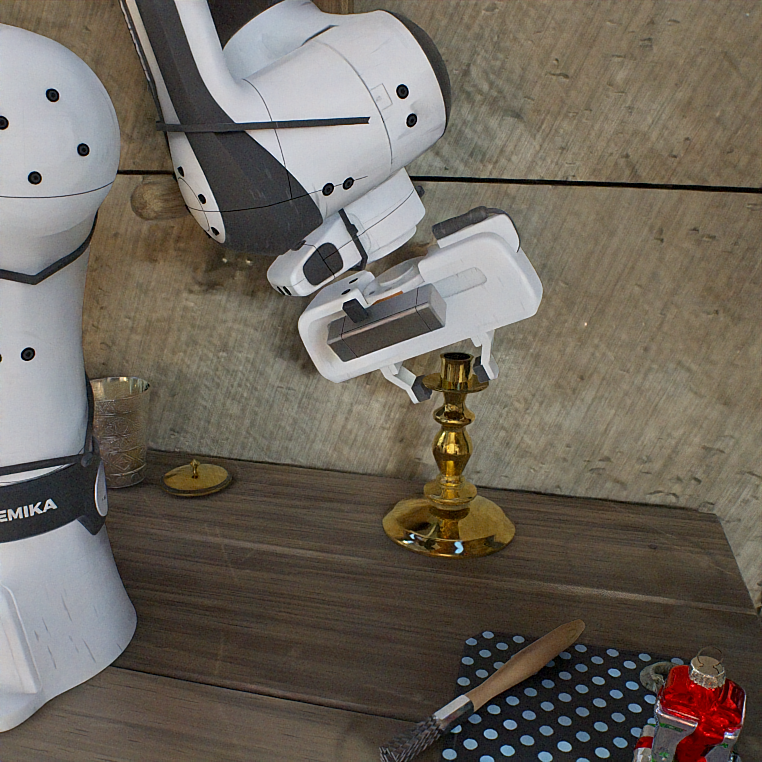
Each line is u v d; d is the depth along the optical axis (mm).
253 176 410
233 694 474
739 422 713
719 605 574
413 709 464
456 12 668
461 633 538
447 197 719
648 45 638
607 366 727
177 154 429
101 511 493
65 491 457
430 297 536
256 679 488
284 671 496
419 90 445
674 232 680
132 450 742
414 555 640
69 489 459
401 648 521
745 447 720
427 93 449
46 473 448
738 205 660
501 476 785
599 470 759
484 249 558
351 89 429
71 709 457
